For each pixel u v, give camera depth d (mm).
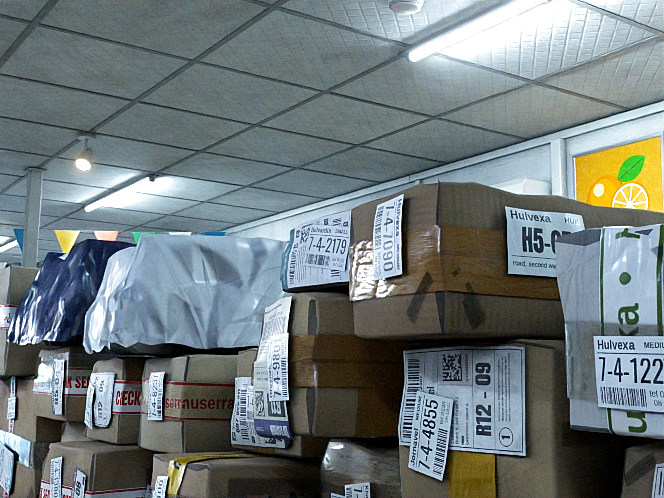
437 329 591
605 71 3420
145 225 7019
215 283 1113
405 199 626
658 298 469
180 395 1012
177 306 1079
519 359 602
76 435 1451
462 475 632
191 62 3378
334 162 4905
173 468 891
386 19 2959
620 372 478
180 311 1080
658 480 537
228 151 4699
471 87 3626
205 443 1020
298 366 741
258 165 4998
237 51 3267
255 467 858
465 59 3313
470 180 4744
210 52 3272
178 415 1012
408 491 679
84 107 3970
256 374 798
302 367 739
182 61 3376
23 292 1645
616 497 606
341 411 734
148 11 2922
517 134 4303
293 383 742
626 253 488
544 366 591
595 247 506
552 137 4247
